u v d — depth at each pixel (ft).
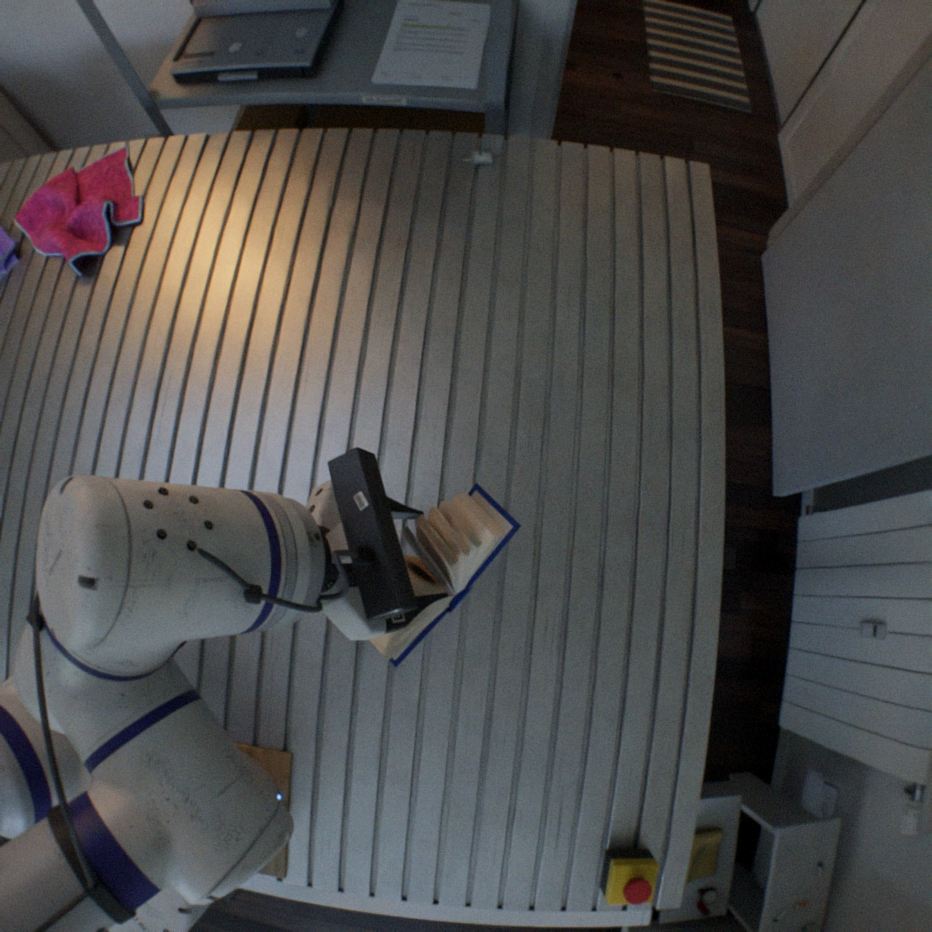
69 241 2.854
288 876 2.411
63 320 2.933
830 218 4.674
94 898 0.814
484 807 2.480
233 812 1.040
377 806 2.518
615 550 2.687
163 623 0.943
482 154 2.975
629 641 2.642
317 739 2.576
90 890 0.811
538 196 3.021
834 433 4.639
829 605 4.441
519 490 2.738
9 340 2.910
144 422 2.809
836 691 4.080
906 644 3.356
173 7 3.589
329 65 3.296
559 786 2.495
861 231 4.180
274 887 2.408
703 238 2.978
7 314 2.942
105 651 0.957
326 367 2.850
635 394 2.818
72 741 1.028
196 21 3.201
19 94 4.376
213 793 1.041
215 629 1.066
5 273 2.990
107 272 2.972
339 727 2.549
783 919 3.500
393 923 5.001
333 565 1.374
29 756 1.484
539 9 3.568
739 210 6.366
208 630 1.053
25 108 4.616
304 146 3.099
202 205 3.037
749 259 6.243
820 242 4.884
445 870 2.423
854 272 4.329
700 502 2.730
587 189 3.046
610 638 2.616
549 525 2.709
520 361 2.891
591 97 6.670
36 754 1.512
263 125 4.420
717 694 5.406
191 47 3.169
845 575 4.280
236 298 2.924
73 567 0.831
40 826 0.890
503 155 3.117
